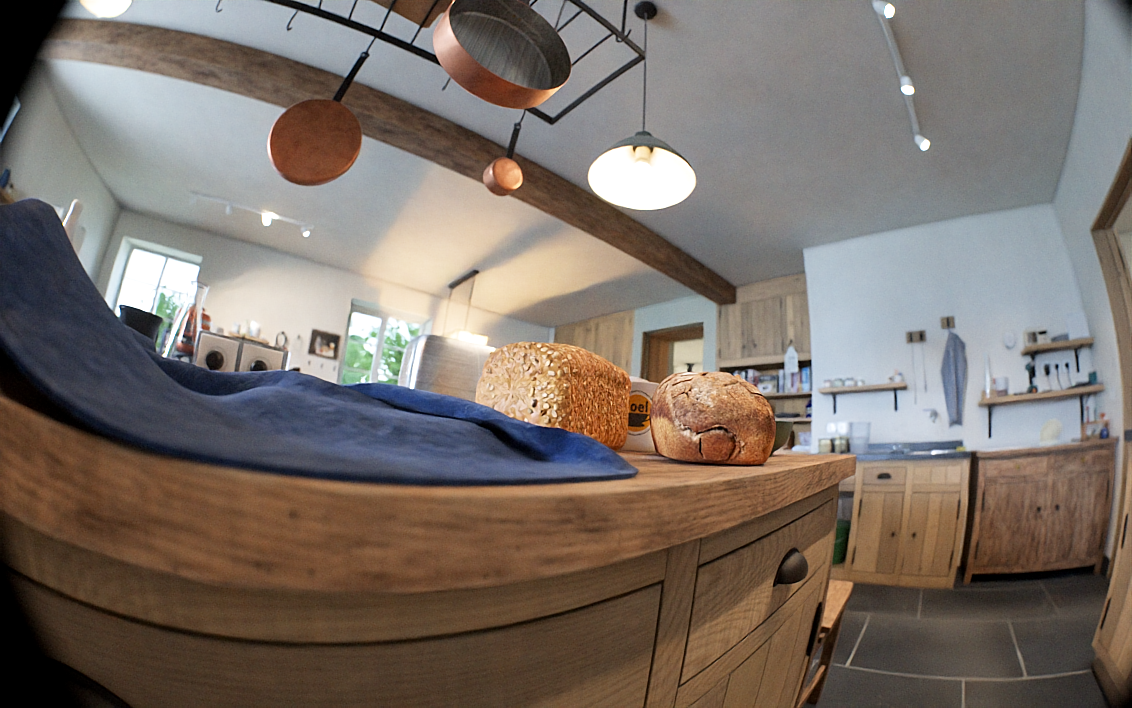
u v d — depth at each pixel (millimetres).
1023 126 1005
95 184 1246
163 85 935
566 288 4780
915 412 2208
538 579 182
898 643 1022
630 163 1097
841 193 2262
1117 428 726
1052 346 1303
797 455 694
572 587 196
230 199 2476
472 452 223
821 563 564
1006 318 1722
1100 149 545
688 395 432
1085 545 730
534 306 5591
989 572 1239
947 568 1420
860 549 1896
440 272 4473
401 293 4985
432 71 1578
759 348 3854
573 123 2024
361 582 100
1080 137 697
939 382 2099
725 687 315
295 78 1285
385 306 4820
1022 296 1620
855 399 2599
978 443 1775
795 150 1972
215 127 1531
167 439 65
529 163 2372
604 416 560
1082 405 1128
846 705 740
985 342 1846
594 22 1319
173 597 61
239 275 3364
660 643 244
